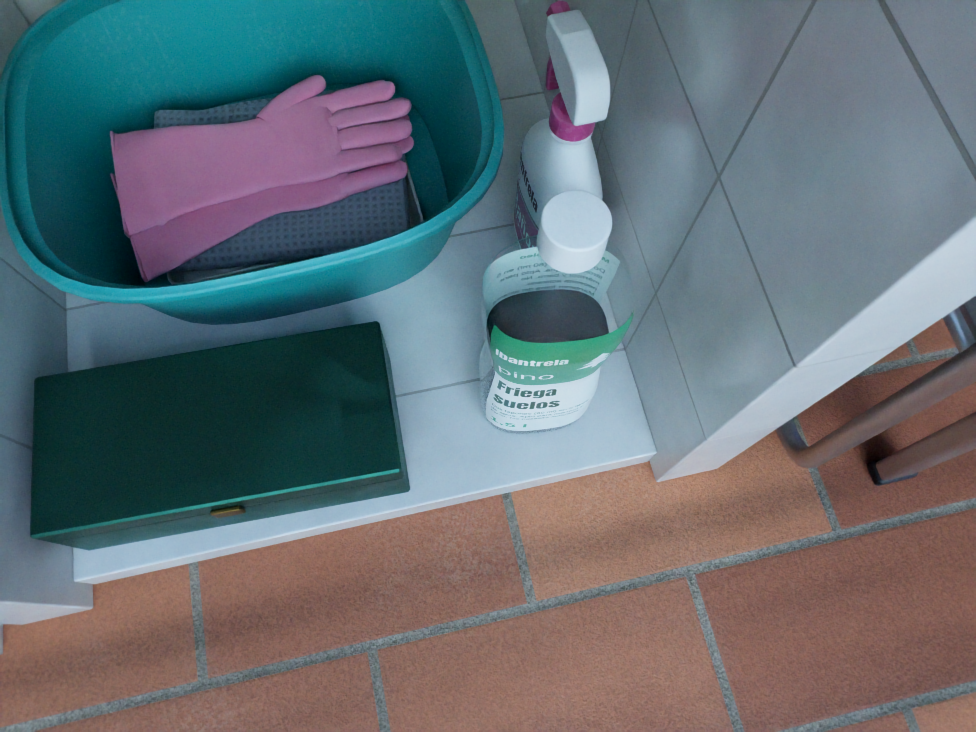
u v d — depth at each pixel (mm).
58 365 636
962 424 488
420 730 581
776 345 386
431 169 722
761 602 617
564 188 550
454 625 609
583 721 584
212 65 710
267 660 598
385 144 661
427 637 606
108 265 629
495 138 571
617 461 625
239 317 642
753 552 632
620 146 563
